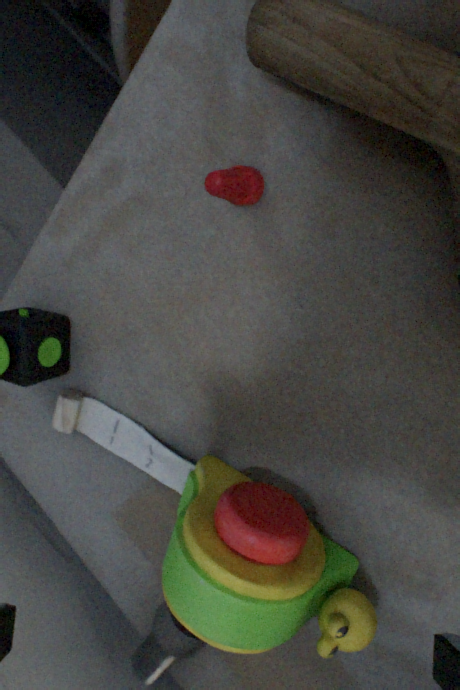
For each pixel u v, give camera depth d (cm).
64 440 35.3
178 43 27.3
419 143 23.5
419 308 24.7
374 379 26.1
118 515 34.5
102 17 119.1
